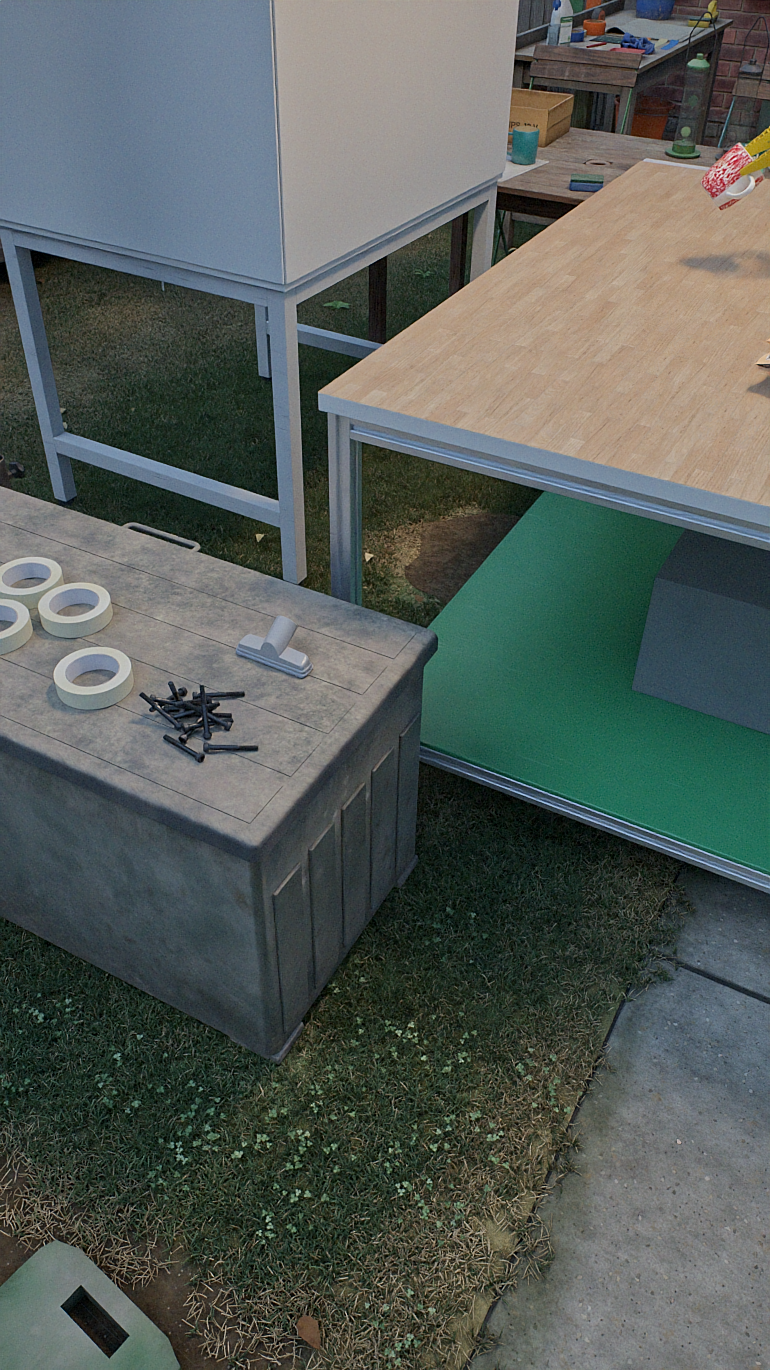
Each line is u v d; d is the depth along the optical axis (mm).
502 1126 1664
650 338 1839
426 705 2082
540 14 6052
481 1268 1503
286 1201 1572
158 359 3884
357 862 1757
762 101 5352
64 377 3766
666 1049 1780
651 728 2042
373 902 1902
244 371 3816
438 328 1856
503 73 2774
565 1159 1628
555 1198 1586
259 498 2702
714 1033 1805
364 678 1631
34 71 2272
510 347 1798
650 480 1465
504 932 1957
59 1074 1727
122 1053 1745
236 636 1706
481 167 2843
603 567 2469
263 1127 1651
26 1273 1460
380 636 1713
